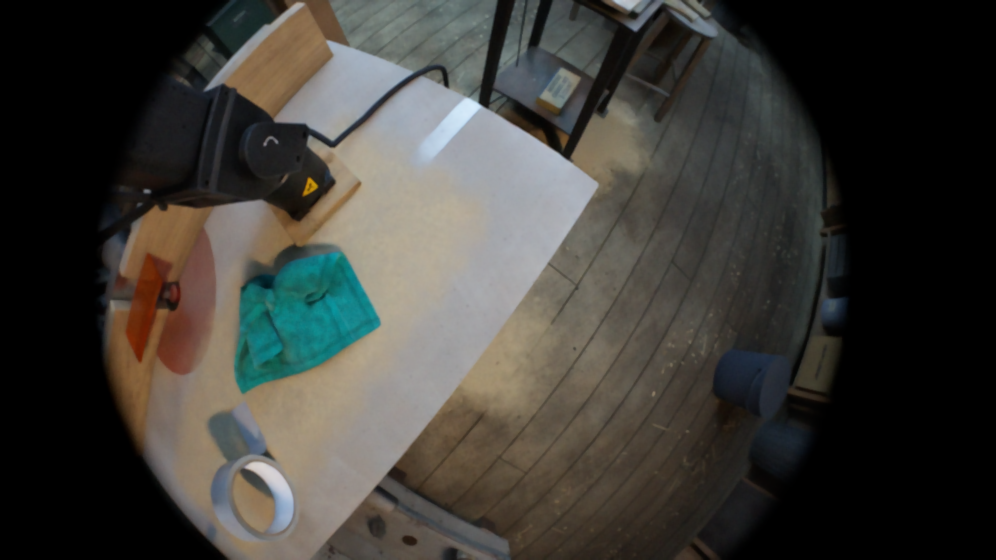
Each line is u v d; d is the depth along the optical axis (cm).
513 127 24.4
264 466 20.6
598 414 110.3
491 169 24.2
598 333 112.4
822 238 116.0
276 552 21.3
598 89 69.8
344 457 22.5
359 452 22.6
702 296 113.3
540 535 105.9
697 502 105.5
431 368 23.1
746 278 113.9
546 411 110.5
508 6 58.7
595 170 116.5
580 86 100.9
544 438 109.7
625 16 44.5
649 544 104.0
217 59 125.4
